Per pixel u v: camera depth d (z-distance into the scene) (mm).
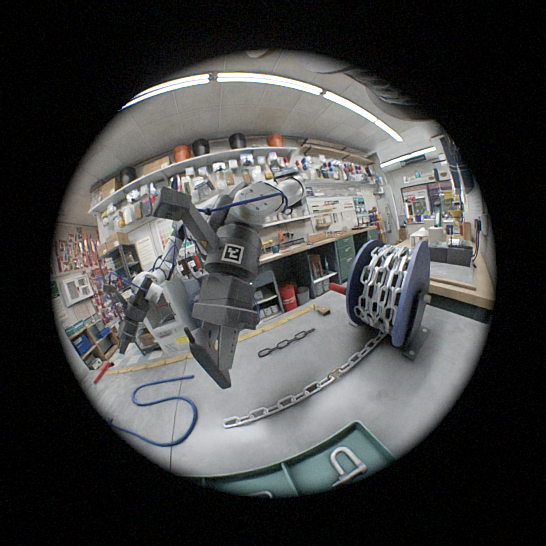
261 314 1848
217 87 642
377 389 156
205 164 1674
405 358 179
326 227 2676
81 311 1089
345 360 249
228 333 165
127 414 121
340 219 2776
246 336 437
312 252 2625
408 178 3531
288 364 290
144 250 1650
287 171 341
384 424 92
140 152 1066
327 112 1343
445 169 1776
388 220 3329
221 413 185
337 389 192
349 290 261
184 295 1843
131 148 874
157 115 657
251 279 226
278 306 2012
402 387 131
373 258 236
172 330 1458
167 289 1380
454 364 88
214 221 210
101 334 1367
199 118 1062
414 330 188
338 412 148
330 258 2244
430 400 75
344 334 326
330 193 2598
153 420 136
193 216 153
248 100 995
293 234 2413
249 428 152
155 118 682
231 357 162
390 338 246
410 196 3924
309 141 2047
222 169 1704
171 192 118
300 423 149
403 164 2312
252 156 1835
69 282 884
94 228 1712
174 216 146
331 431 120
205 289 195
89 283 1390
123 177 1048
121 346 249
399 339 181
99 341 1255
